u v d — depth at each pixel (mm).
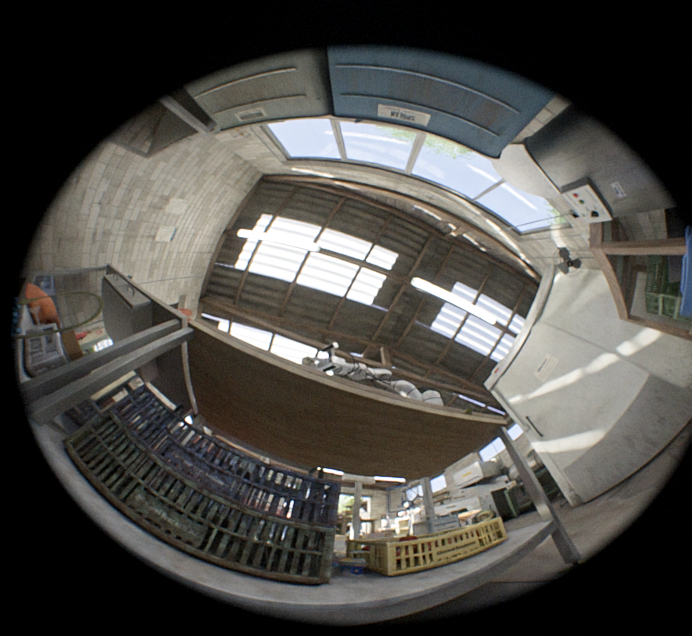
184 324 515
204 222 1395
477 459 2941
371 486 4752
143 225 512
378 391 615
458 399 3604
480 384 3397
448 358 3513
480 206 1320
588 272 806
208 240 1743
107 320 355
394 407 575
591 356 711
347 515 1999
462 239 2627
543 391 1163
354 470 764
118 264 473
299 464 1002
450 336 3390
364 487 4568
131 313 337
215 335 519
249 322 2426
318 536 143
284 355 3471
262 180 1638
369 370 1105
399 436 633
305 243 1968
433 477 3658
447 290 3255
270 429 654
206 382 586
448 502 2349
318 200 2252
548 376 1183
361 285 3190
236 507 123
